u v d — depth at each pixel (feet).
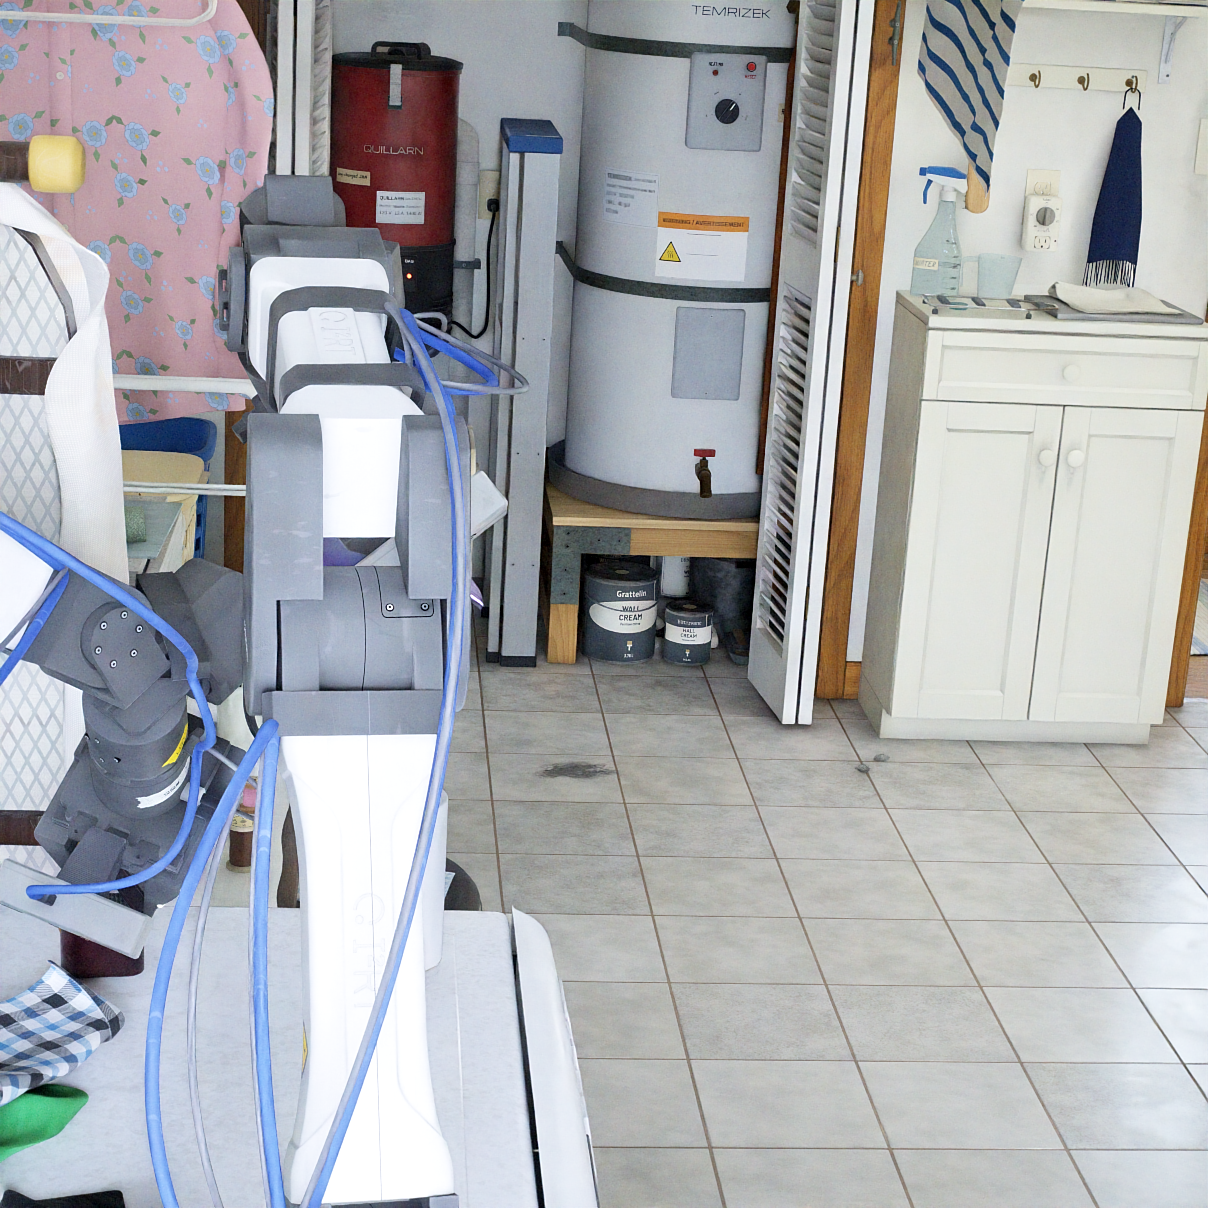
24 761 5.127
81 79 9.925
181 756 4.297
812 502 15.235
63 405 4.744
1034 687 15.395
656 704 16.086
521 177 16.890
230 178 10.213
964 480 14.950
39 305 4.770
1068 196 15.515
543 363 16.051
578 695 16.174
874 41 15.054
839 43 14.354
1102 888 13.414
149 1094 2.680
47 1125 4.059
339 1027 3.020
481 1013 4.643
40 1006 4.458
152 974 4.719
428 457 3.082
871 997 11.884
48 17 9.606
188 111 10.073
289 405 3.151
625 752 15.136
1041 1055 11.373
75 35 9.851
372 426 3.138
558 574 16.616
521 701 15.985
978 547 15.095
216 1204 2.774
